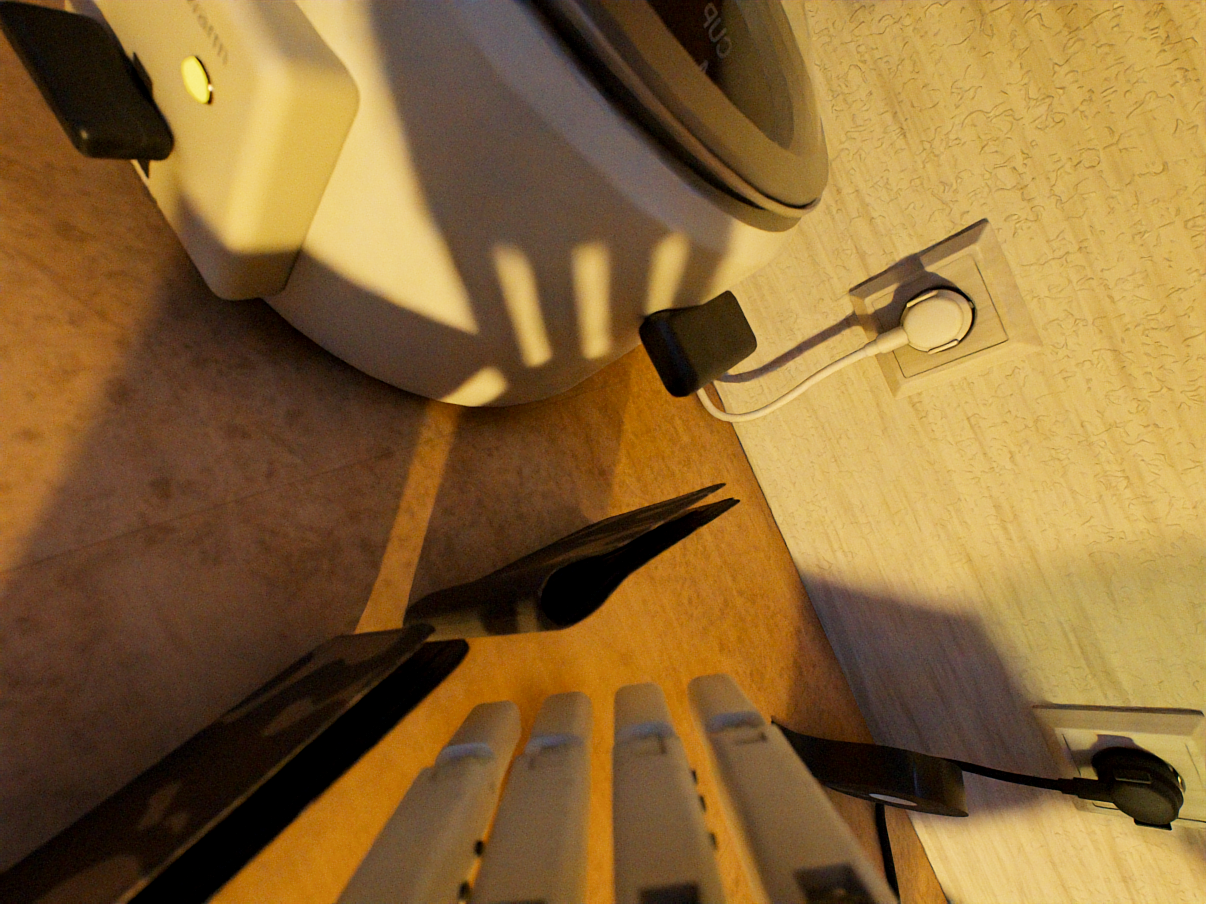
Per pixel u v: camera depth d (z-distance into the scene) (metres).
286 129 0.108
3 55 0.163
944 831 0.419
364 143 0.118
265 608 0.167
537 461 0.266
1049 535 0.313
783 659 0.370
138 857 0.080
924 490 0.350
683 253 0.140
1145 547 0.287
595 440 0.302
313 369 0.201
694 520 0.202
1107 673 0.316
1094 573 0.305
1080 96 0.251
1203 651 0.285
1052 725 0.336
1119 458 0.283
